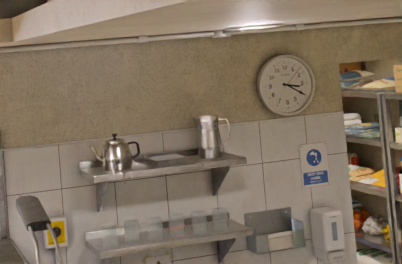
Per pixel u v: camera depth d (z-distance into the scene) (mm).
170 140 4071
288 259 4203
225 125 4157
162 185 4042
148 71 4068
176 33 3070
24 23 2130
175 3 998
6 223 3790
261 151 4205
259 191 4185
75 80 3960
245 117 4196
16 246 3604
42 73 3918
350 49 4397
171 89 4095
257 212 4171
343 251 4127
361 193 7609
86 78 3977
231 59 4198
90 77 3983
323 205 4281
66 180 3910
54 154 3903
